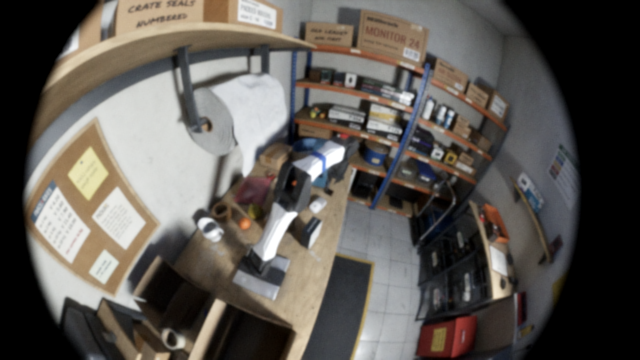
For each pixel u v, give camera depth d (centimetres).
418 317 102.6
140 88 26.0
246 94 43.5
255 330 43.8
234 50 52.3
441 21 53.3
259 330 44.0
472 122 111.3
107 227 24.8
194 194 67.8
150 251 44.9
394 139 136.0
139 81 22.7
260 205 86.7
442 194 148.3
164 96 36.5
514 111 44.9
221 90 36.7
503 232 61.5
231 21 20.3
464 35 48.4
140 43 7.8
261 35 30.7
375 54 88.1
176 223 59.2
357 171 208.3
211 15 18.0
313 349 91.3
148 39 8.3
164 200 50.7
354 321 109.0
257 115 49.1
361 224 185.4
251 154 50.6
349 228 181.1
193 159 61.8
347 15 93.4
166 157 47.3
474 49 52.3
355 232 177.4
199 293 44.6
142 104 29.6
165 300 41.7
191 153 59.6
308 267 64.5
